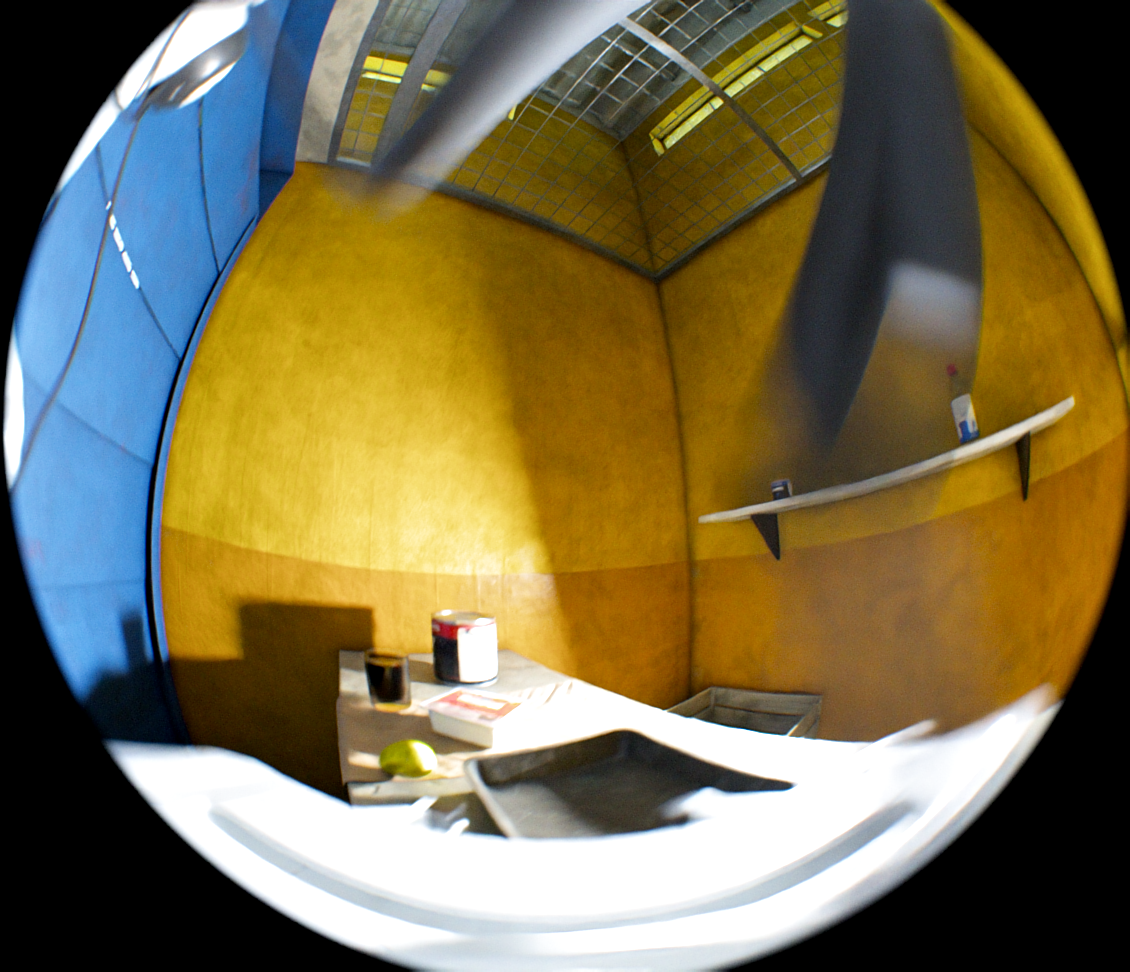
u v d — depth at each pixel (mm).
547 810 234
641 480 1509
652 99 2319
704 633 1374
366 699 475
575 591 1195
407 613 881
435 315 1201
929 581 661
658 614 1360
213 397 700
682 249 1885
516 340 1363
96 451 244
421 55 710
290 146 829
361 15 461
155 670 301
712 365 1629
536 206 1671
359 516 893
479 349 1264
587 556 1264
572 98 2320
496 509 1134
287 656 635
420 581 934
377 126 1254
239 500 694
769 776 198
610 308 1721
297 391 873
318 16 353
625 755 356
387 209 1190
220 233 618
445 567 988
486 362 1265
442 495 1051
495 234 1462
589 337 1581
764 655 1106
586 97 2378
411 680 629
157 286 392
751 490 1357
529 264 1517
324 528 825
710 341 1656
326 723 613
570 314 1560
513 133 1802
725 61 1580
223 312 752
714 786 235
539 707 554
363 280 1074
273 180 900
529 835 187
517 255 1494
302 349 906
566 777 308
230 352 755
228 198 572
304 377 894
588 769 327
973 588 506
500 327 1339
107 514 271
